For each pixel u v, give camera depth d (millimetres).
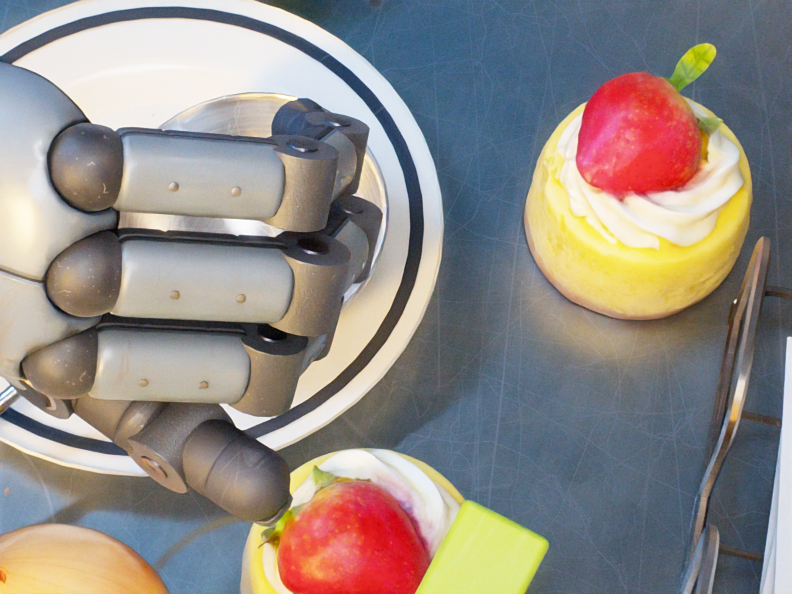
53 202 440
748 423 729
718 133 730
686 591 684
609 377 736
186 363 466
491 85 793
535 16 809
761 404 733
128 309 451
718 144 727
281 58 776
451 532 526
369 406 728
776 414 731
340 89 770
